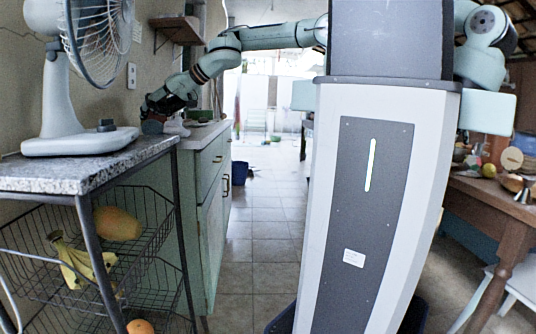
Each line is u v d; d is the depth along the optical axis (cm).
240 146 579.8
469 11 44.3
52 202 25.3
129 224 56.6
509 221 53.7
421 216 39.5
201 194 75.6
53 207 54.2
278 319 78.4
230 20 424.7
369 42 40.8
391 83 38.6
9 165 28.4
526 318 86.0
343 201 48.8
